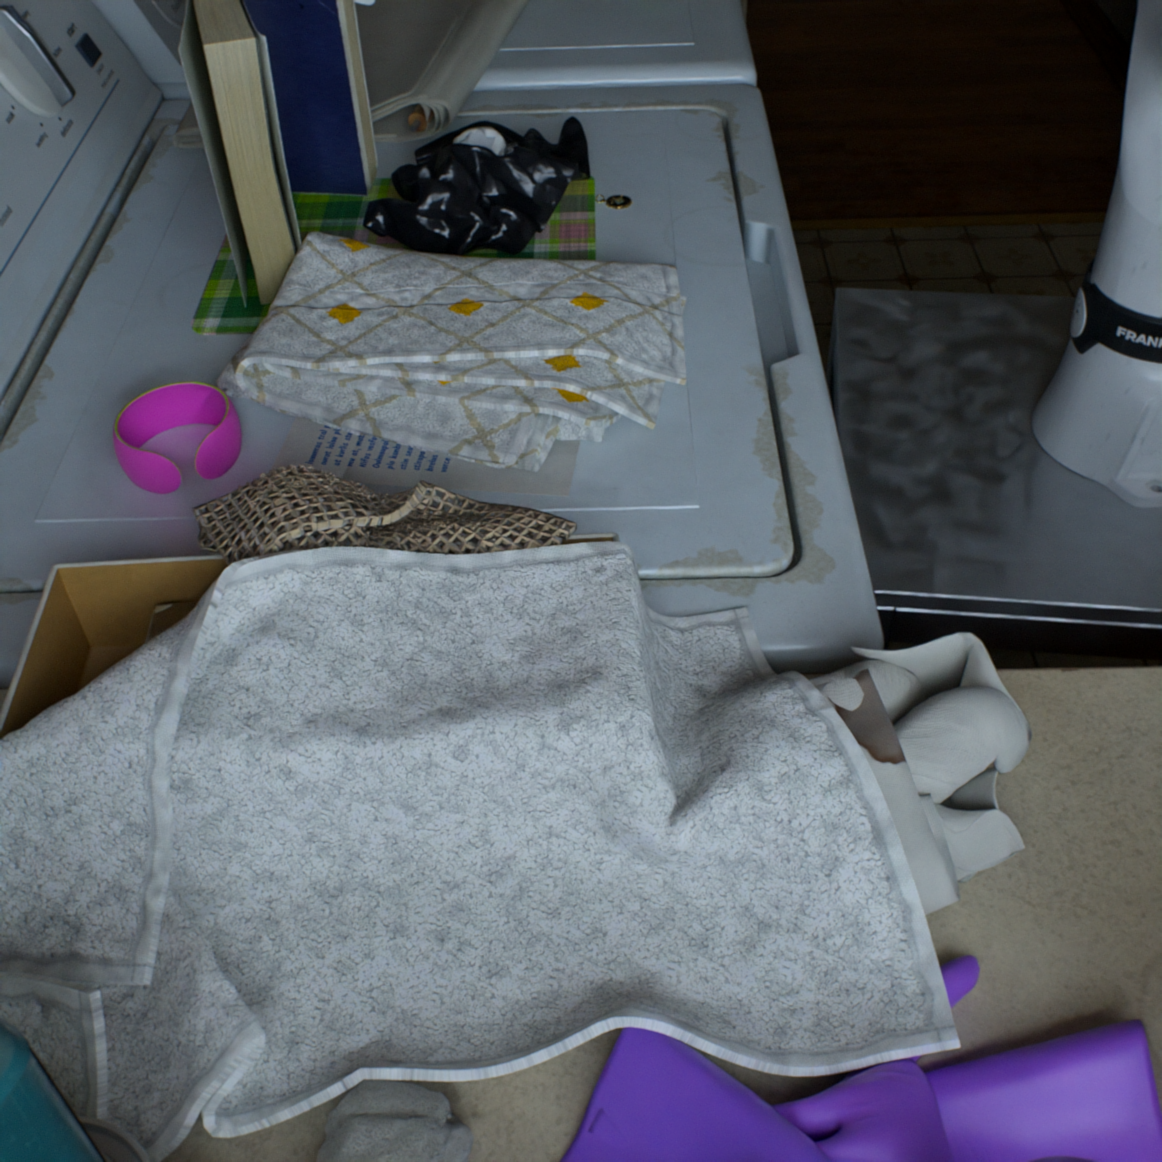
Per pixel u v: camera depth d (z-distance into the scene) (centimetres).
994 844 55.4
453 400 79.1
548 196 96.2
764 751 55.3
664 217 98.7
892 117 315.6
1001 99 320.8
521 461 76.9
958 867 55.8
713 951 54.3
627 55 120.9
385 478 77.4
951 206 283.9
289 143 100.1
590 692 56.4
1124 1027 49.2
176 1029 51.2
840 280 263.9
